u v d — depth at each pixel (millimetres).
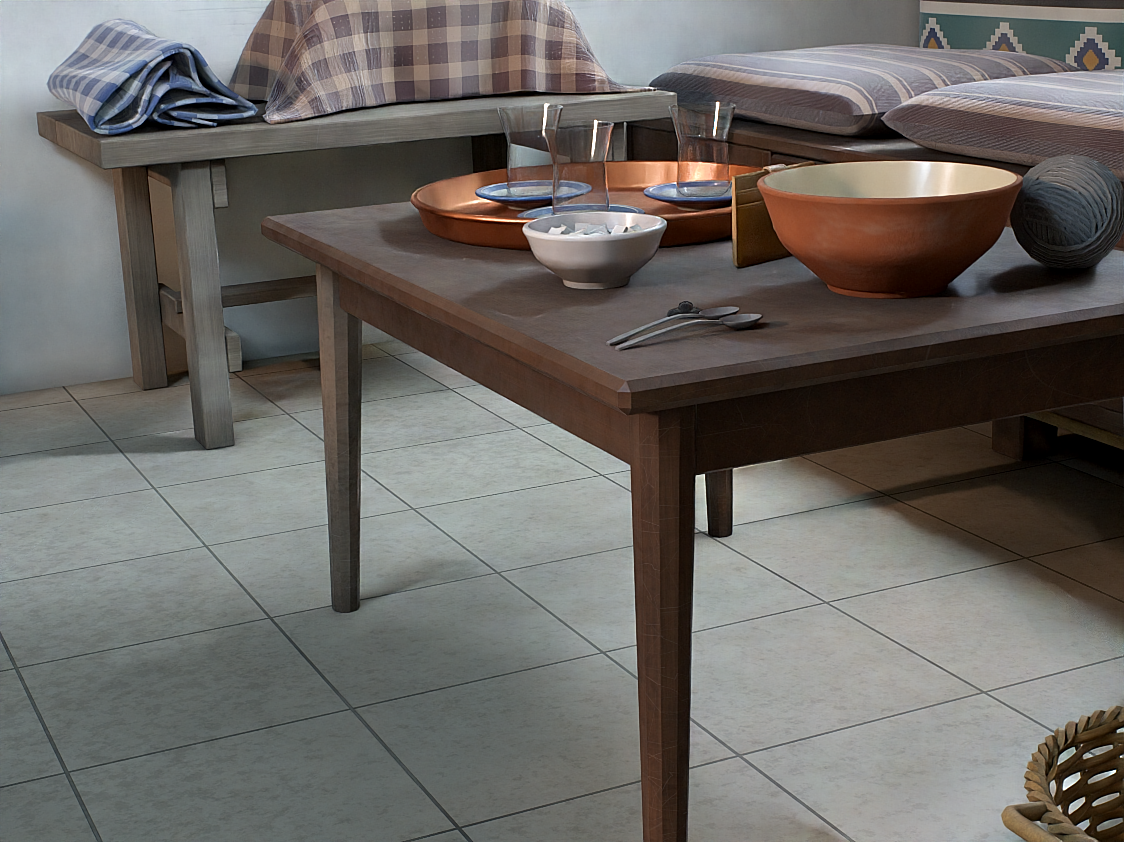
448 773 1490
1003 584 1853
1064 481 2169
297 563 1989
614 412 1229
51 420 2605
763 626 1768
